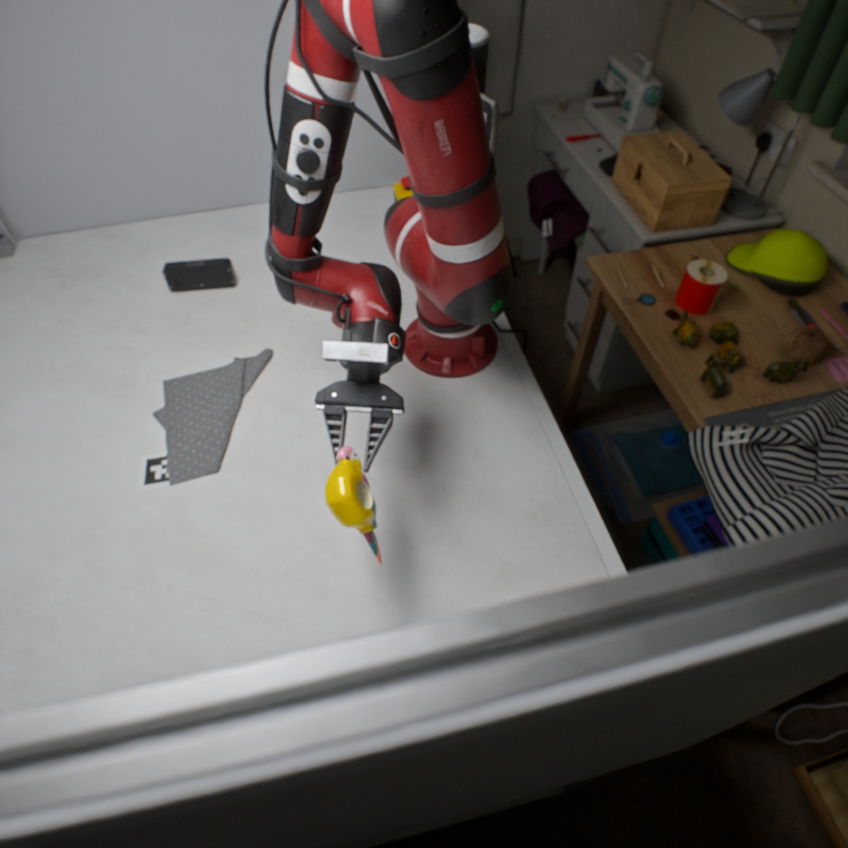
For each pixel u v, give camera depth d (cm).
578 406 227.9
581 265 219.1
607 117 207.1
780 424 127.1
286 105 71.0
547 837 141.2
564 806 145.3
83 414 115.1
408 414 114.7
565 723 28.1
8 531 98.8
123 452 109.2
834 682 163.0
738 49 184.9
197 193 156.1
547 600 25.7
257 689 23.4
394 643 24.5
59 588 92.4
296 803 28.6
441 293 86.2
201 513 101.1
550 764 44.6
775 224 180.1
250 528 99.3
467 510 101.3
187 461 107.6
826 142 160.9
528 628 24.9
